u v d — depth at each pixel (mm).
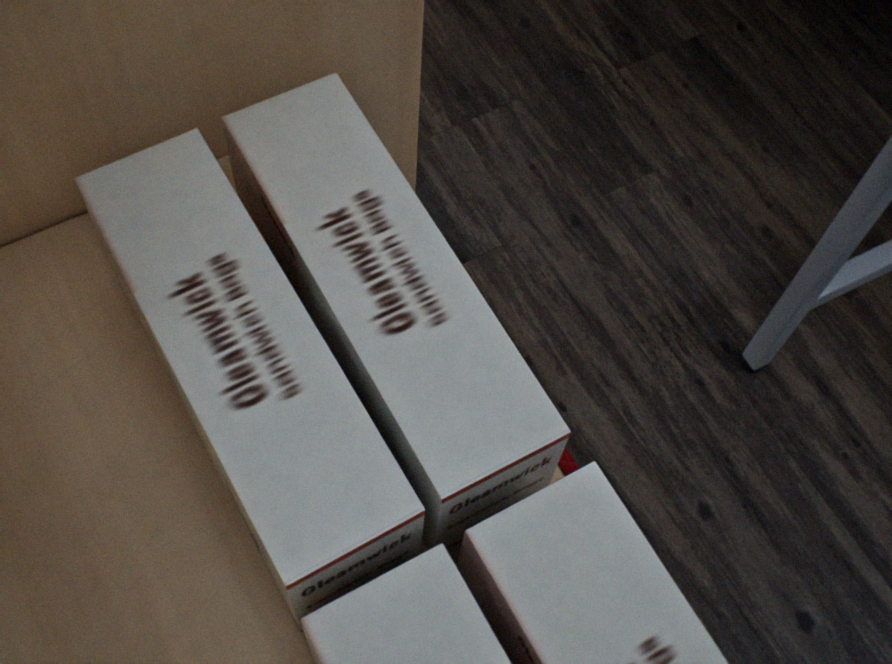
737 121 1817
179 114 466
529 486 401
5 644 394
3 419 436
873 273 1434
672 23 1916
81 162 459
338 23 471
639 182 1748
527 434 365
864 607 1434
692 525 1477
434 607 336
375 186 410
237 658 395
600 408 1554
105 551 412
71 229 480
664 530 1472
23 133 428
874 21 1940
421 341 380
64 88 419
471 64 1850
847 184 1764
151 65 433
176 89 452
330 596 378
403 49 509
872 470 1527
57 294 464
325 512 349
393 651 329
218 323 379
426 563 342
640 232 1702
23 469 426
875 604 1436
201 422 362
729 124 1813
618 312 1631
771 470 1520
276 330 379
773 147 1794
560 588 340
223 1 425
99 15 399
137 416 439
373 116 541
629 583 342
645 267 1671
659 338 1613
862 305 1656
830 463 1529
